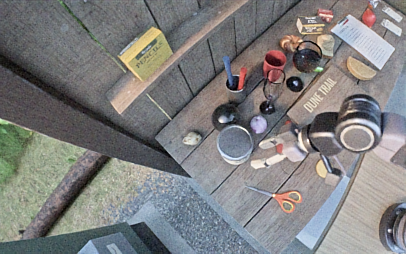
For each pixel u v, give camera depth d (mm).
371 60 658
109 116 509
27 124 285
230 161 597
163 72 427
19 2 184
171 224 1447
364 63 666
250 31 741
